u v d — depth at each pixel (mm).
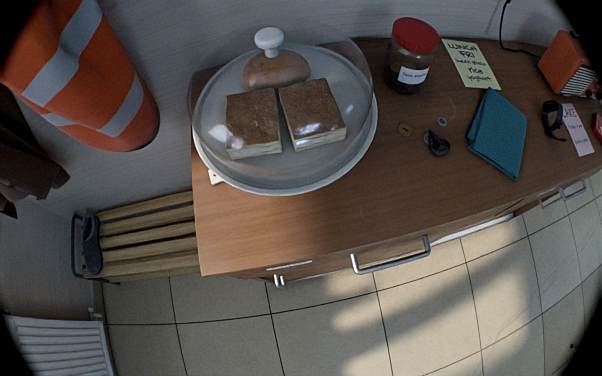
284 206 437
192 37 477
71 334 783
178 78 570
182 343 1138
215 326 1163
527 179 420
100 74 338
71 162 720
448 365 1016
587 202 1176
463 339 1049
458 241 1210
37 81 250
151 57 490
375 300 1160
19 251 712
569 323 948
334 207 432
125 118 432
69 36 263
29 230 802
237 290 1215
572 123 453
